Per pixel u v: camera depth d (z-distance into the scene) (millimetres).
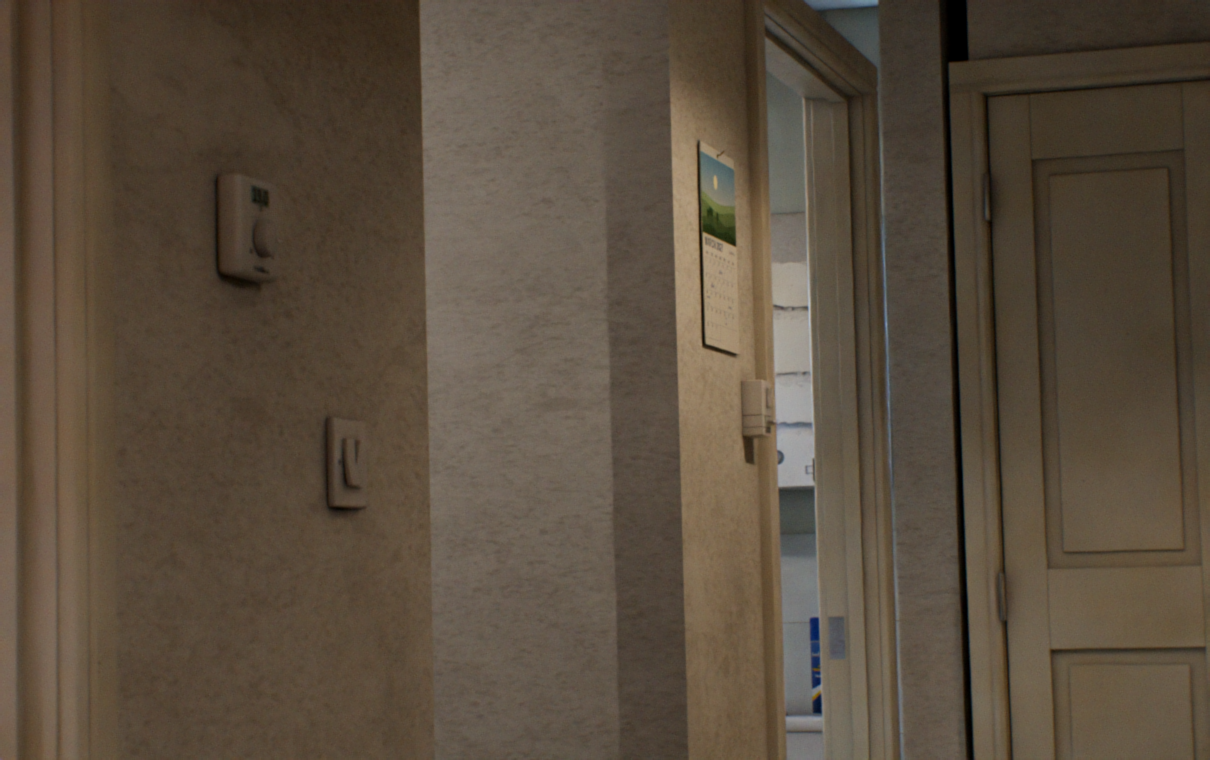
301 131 2732
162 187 2426
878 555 5428
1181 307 5417
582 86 4546
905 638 5601
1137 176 5449
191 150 2486
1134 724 5378
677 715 4019
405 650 2938
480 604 4530
